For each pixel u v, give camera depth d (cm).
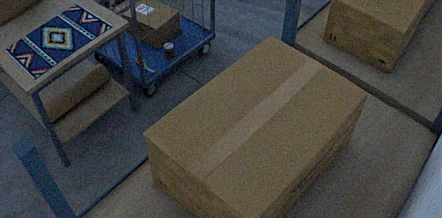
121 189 99.3
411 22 118.1
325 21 144.7
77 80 270.0
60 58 218.6
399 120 115.2
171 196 97.8
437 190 55.8
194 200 87.8
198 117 88.9
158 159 88.5
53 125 261.3
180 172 83.6
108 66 329.7
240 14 377.1
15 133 282.9
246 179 79.1
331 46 135.7
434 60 133.6
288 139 85.5
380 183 101.3
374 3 123.1
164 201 97.6
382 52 124.0
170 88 314.7
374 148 108.6
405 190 99.7
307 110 90.7
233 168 80.7
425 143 109.7
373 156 106.8
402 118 115.7
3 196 247.9
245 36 356.3
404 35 115.7
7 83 286.2
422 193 72.9
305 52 135.8
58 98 259.0
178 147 83.7
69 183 258.0
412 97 121.4
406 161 105.7
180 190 90.4
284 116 89.5
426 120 116.2
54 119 258.0
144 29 309.4
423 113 117.2
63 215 82.4
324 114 90.0
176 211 95.9
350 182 101.6
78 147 277.1
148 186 100.2
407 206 86.5
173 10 316.0
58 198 78.3
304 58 101.7
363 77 126.5
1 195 248.3
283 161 81.9
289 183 78.9
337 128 87.6
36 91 211.9
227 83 95.5
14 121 290.3
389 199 98.1
